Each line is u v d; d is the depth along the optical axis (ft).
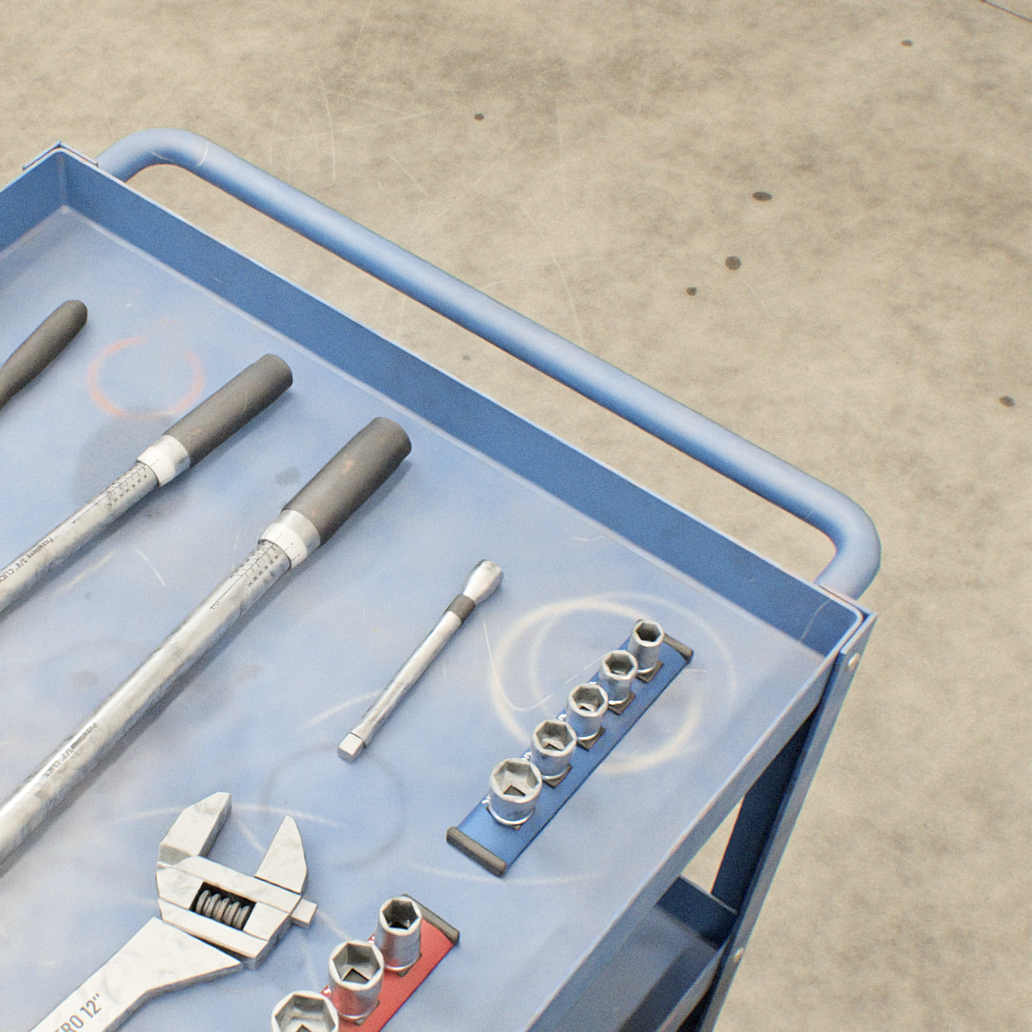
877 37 9.290
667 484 7.644
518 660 3.739
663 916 4.664
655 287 8.292
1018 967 6.416
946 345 8.091
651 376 7.986
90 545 3.904
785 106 8.992
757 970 6.408
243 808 3.543
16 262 4.384
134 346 4.231
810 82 9.094
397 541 3.911
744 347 8.084
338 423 4.099
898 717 6.998
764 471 3.849
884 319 8.180
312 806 3.546
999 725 6.978
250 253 8.413
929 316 8.191
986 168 8.740
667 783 3.576
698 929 4.630
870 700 7.041
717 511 7.563
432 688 3.700
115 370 4.188
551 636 3.772
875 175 8.712
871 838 6.703
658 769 3.594
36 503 3.969
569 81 9.097
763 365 8.023
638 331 8.138
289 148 8.817
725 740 3.631
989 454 7.737
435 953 3.350
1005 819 6.749
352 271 8.348
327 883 3.452
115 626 3.785
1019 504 7.585
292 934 3.393
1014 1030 6.285
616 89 9.063
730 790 3.429
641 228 8.508
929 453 7.740
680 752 3.616
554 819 3.530
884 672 7.114
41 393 4.148
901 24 9.349
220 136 8.865
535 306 8.224
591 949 3.197
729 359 8.043
